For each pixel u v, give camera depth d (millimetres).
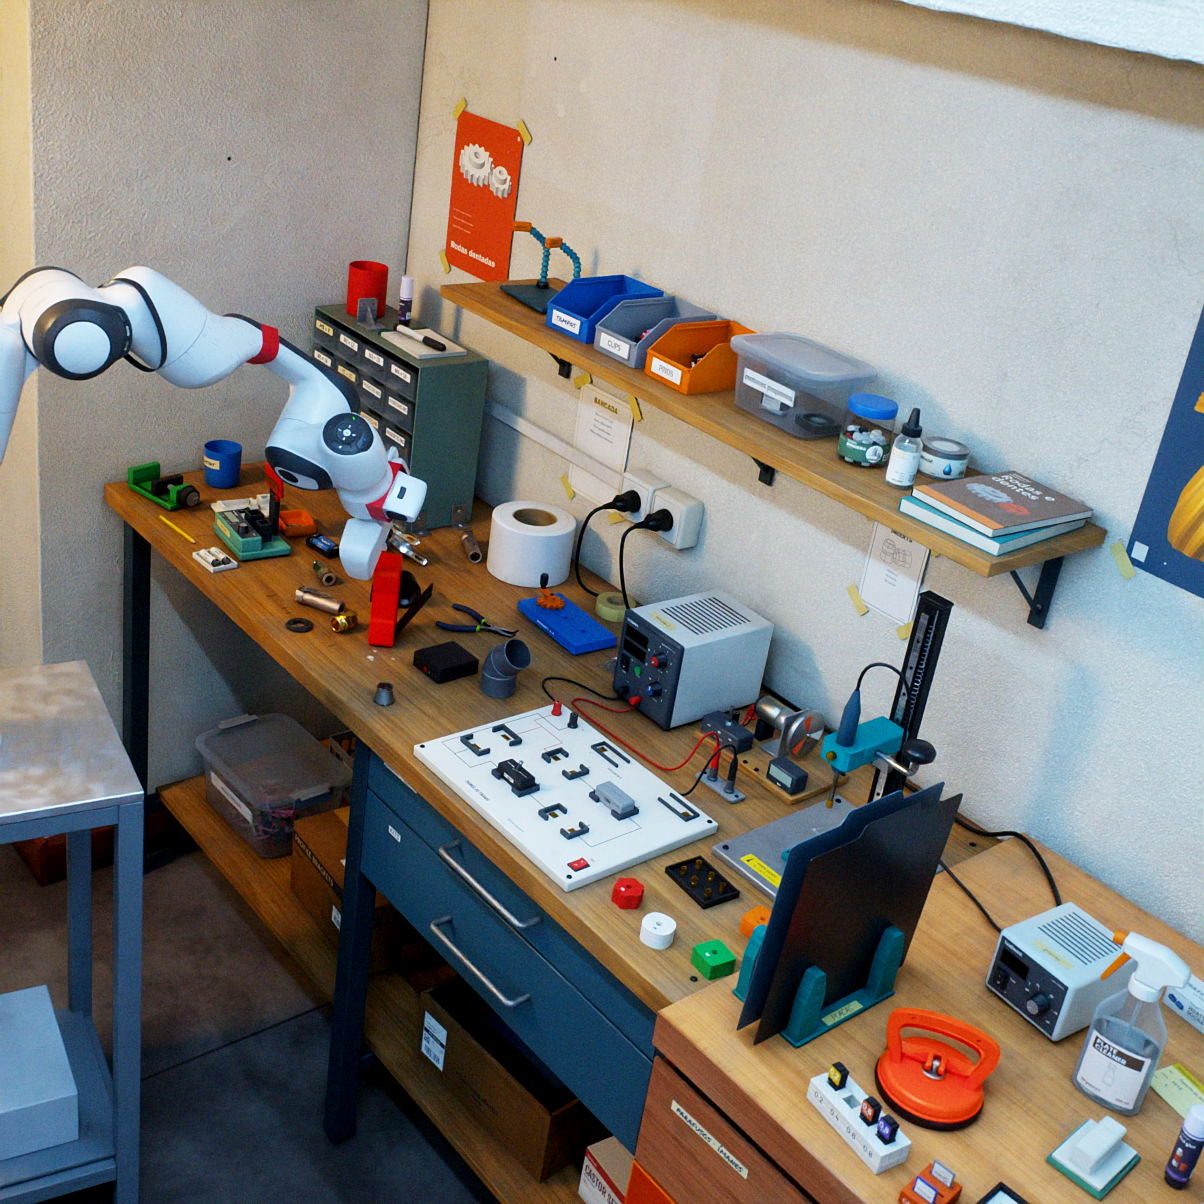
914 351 2120
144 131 2606
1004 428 2026
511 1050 2513
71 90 2497
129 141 2596
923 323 2099
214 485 2863
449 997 2551
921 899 1712
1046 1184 1494
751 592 2460
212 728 3246
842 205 2175
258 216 2814
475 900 2094
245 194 2778
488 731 2180
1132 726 1952
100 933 3006
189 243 2746
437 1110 2452
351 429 2099
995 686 2111
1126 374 1873
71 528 2829
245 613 2435
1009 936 1714
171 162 2660
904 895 1676
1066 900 1945
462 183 2874
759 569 2436
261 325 2085
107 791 2049
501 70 2730
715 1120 1602
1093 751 2005
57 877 3123
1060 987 1660
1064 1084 1629
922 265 2084
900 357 2141
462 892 2118
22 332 1881
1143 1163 1539
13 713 2187
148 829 3227
